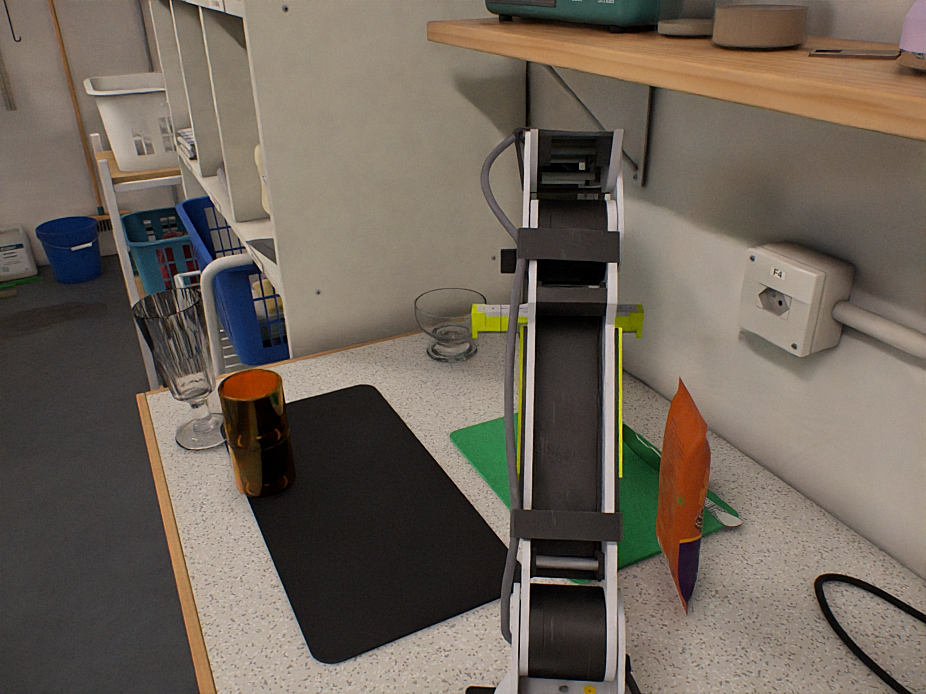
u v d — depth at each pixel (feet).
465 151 3.730
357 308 3.814
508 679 1.710
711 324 2.955
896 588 2.293
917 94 1.349
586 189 1.978
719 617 2.209
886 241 2.215
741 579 2.340
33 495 7.469
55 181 12.726
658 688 2.002
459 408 3.252
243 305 5.171
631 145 3.152
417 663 2.089
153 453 3.004
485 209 3.909
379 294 3.837
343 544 2.498
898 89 1.399
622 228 1.704
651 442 2.998
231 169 4.442
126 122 6.530
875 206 2.225
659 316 3.229
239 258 4.682
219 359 4.997
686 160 2.888
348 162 3.495
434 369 3.561
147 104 6.533
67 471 7.808
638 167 3.099
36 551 6.758
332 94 3.341
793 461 2.731
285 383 3.474
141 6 12.263
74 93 12.179
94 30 12.116
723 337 2.912
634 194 3.203
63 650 5.780
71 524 7.072
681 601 2.266
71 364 9.881
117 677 5.551
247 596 2.321
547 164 1.728
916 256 2.141
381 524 2.581
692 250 2.963
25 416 8.773
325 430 3.099
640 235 3.225
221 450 3.012
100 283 12.342
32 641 5.863
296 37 3.183
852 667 2.047
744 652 2.098
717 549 2.458
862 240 2.286
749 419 2.888
